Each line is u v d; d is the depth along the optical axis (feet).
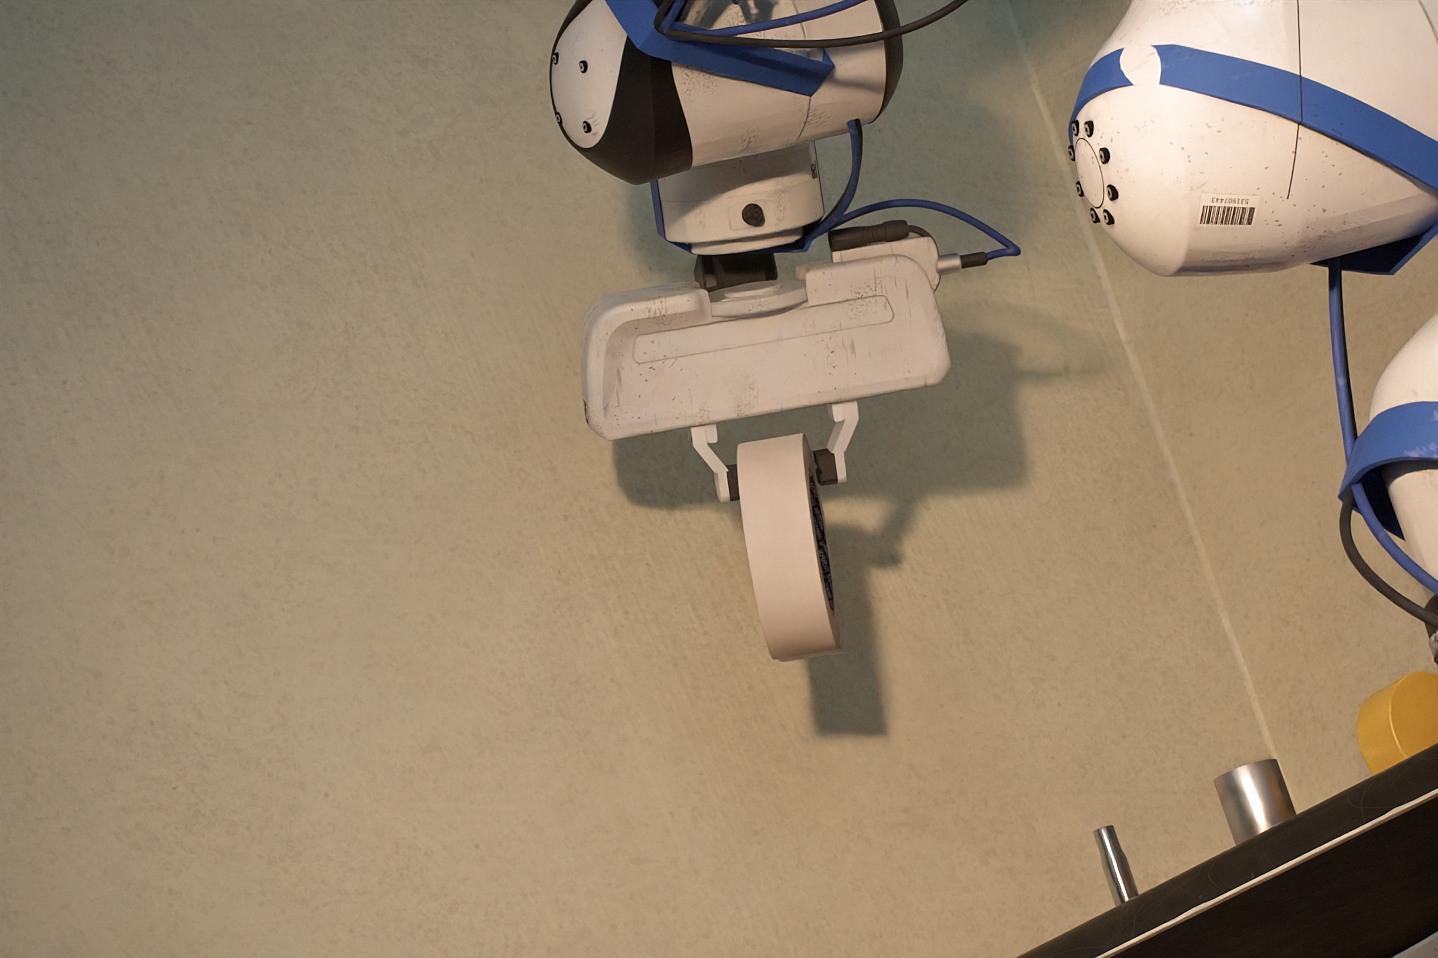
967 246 8.180
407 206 7.464
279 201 7.314
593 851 7.101
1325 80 4.685
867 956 7.324
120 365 6.991
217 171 7.268
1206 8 4.734
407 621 7.091
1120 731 7.867
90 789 6.626
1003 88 8.421
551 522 7.345
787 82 6.337
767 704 7.437
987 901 7.522
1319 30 4.707
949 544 7.830
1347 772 7.882
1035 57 8.467
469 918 6.910
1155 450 8.227
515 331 7.479
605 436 6.816
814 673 7.524
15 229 6.991
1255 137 4.671
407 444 7.245
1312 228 4.741
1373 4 4.735
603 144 6.314
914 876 7.455
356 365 7.257
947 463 7.913
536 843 7.045
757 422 7.699
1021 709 7.756
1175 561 8.130
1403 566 4.491
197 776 6.742
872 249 6.863
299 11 7.516
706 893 7.192
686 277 7.752
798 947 7.251
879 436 7.848
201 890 6.659
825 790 7.427
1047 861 7.637
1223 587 8.134
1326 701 7.912
